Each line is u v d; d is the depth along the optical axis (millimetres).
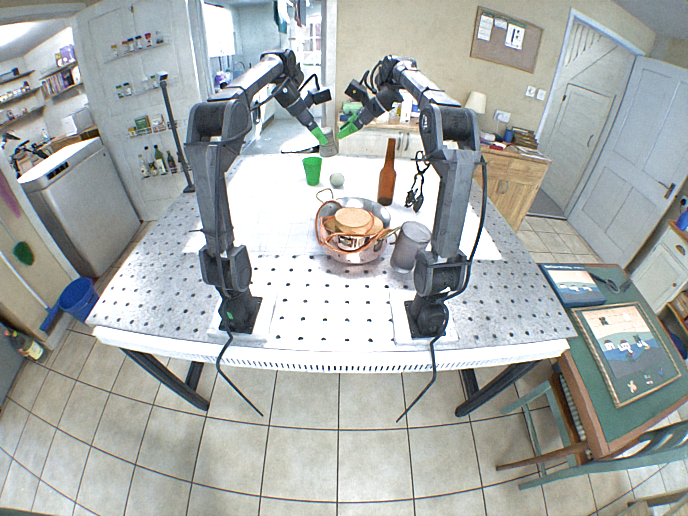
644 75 1174
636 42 1080
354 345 537
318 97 590
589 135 2125
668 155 1168
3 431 637
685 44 709
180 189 2097
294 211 895
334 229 746
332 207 779
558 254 2076
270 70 444
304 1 2252
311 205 926
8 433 647
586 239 2250
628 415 462
